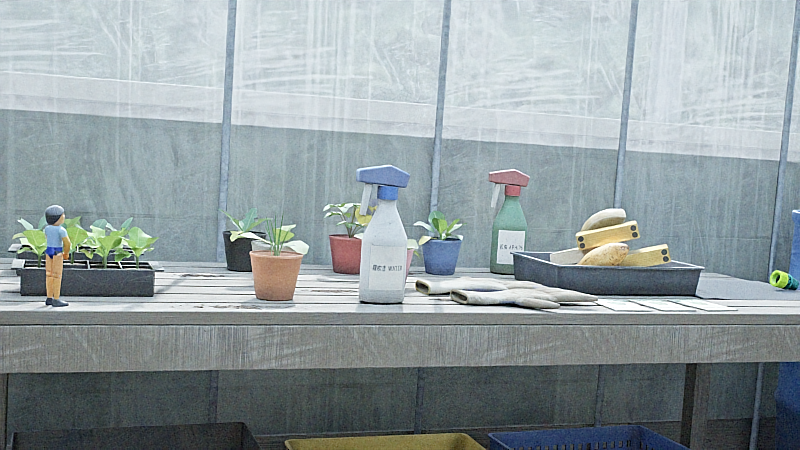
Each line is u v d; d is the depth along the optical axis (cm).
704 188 257.3
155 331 140.6
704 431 237.5
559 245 245.1
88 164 207.1
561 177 243.5
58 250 138.3
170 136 212.0
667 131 250.6
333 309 151.1
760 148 260.7
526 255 203.3
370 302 158.7
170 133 212.0
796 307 186.0
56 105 204.0
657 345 168.2
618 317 165.4
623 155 236.9
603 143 246.4
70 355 137.1
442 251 200.8
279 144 219.9
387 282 158.4
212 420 211.9
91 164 207.3
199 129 213.9
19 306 137.4
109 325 138.8
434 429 232.7
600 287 185.3
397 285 159.3
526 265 195.5
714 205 258.8
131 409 214.9
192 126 213.3
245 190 218.4
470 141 234.7
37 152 203.7
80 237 153.6
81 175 206.9
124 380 213.8
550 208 243.3
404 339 153.1
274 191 220.5
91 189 207.8
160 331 140.8
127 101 207.3
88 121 206.3
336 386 229.7
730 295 196.7
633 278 187.2
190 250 215.7
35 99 202.6
